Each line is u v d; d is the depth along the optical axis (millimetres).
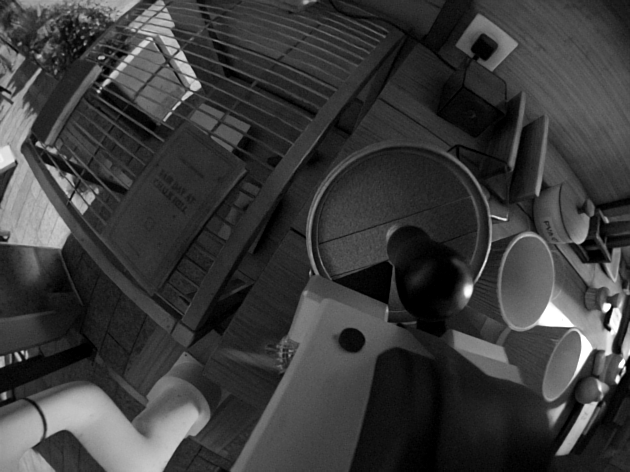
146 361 391
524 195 257
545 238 295
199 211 243
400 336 54
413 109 309
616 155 218
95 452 118
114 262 257
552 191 270
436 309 70
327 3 348
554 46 182
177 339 250
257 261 776
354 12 346
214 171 249
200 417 321
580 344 178
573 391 285
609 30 88
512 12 186
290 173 285
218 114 769
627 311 322
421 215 146
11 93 1017
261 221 279
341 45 505
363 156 134
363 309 71
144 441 177
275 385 255
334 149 838
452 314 72
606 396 294
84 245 250
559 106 259
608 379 251
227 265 267
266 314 264
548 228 277
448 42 312
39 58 653
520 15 181
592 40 123
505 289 247
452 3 226
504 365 50
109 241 229
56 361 651
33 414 67
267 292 267
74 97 255
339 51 529
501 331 283
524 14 175
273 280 269
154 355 395
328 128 306
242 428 392
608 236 256
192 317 257
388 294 89
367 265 159
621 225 199
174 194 243
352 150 294
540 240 185
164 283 256
